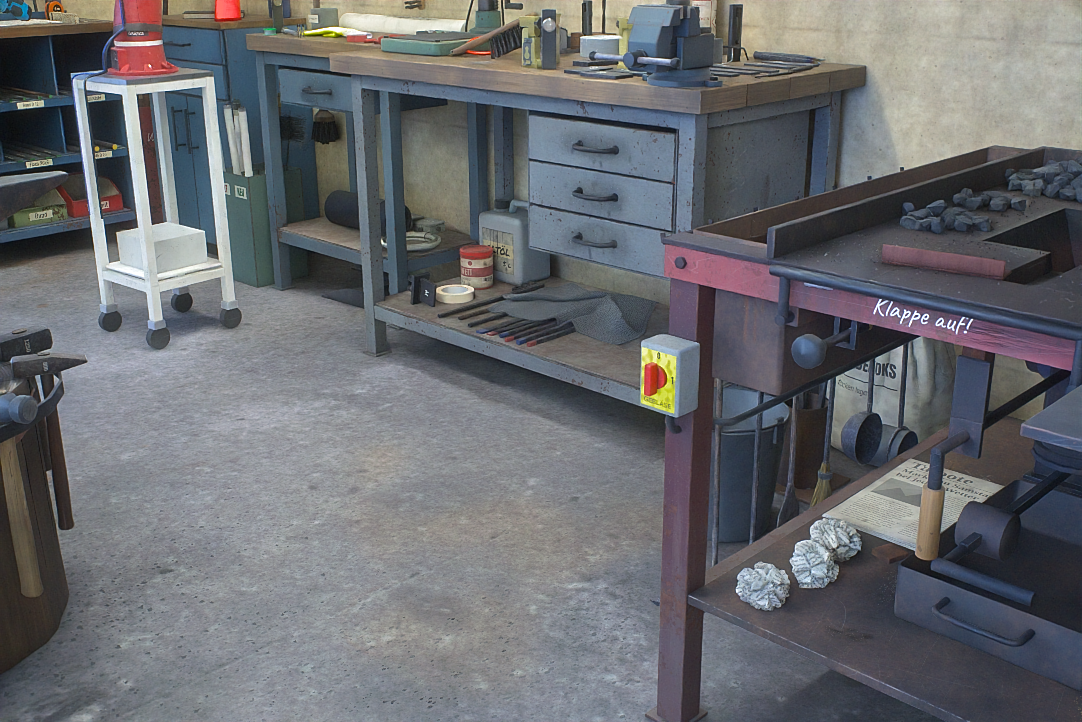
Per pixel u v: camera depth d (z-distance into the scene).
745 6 3.129
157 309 3.609
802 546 1.831
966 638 1.665
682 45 2.499
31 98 4.481
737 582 1.837
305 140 4.578
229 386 3.345
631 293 3.659
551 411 3.154
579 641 2.126
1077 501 1.917
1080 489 2.118
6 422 1.918
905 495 2.095
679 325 1.680
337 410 3.171
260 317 3.950
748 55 3.159
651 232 2.710
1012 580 1.832
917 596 1.704
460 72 2.960
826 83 2.806
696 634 1.851
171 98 4.575
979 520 1.536
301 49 3.789
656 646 2.110
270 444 2.961
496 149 3.783
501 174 3.795
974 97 2.762
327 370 3.463
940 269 1.474
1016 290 1.395
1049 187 1.870
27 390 2.095
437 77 3.024
